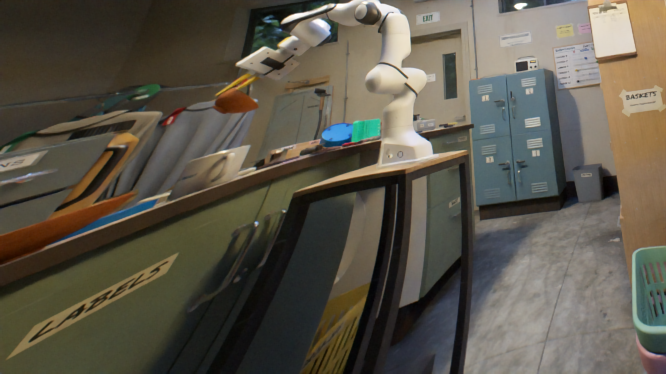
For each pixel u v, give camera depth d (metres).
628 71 1.931
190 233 1.230
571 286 1.989
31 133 2.783
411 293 2.046
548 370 1.566
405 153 1.370
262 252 1.356
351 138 1.977
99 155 1.266
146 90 2.881
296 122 4.288
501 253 2.567
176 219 1.210
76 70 4.613
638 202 1.760
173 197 1.285
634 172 1.798
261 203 1.340
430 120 2.535
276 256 1.243
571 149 3.867
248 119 3.038
